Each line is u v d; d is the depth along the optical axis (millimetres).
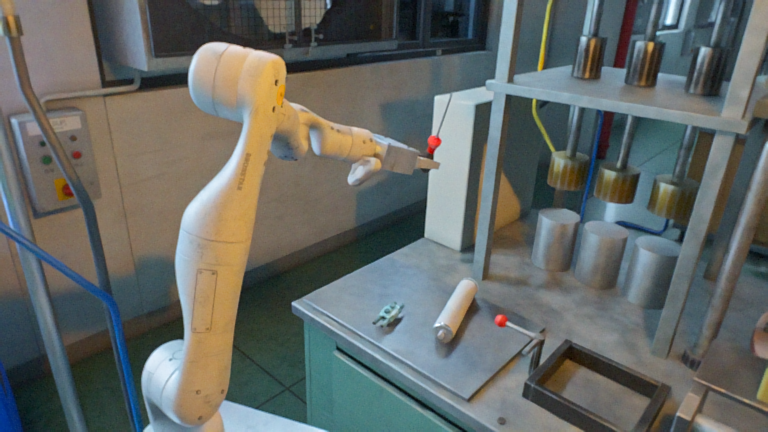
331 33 2310
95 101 1965
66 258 2058
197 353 670
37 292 1015
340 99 2902
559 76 1285
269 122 644
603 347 1133
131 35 1786
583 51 1228
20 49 882
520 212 1762
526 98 1549
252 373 2187
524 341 1126
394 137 3352
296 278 2911
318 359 1288
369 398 1152
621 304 1294
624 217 3848
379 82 3094
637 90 1128
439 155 1479
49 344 1065
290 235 2929
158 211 2292
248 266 2769
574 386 1018
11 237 938
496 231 1670
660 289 1254
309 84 2707
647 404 977
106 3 1853
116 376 2144
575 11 4323
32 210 1916
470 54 3705
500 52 1158
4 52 1710
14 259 1919
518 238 1627
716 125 901
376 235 3448
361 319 1185
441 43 3560
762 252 3131
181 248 658
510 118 1513
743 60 860
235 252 664
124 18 1787
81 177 1906
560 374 1049
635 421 937
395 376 1062
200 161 2372
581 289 1355
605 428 879
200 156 2365
